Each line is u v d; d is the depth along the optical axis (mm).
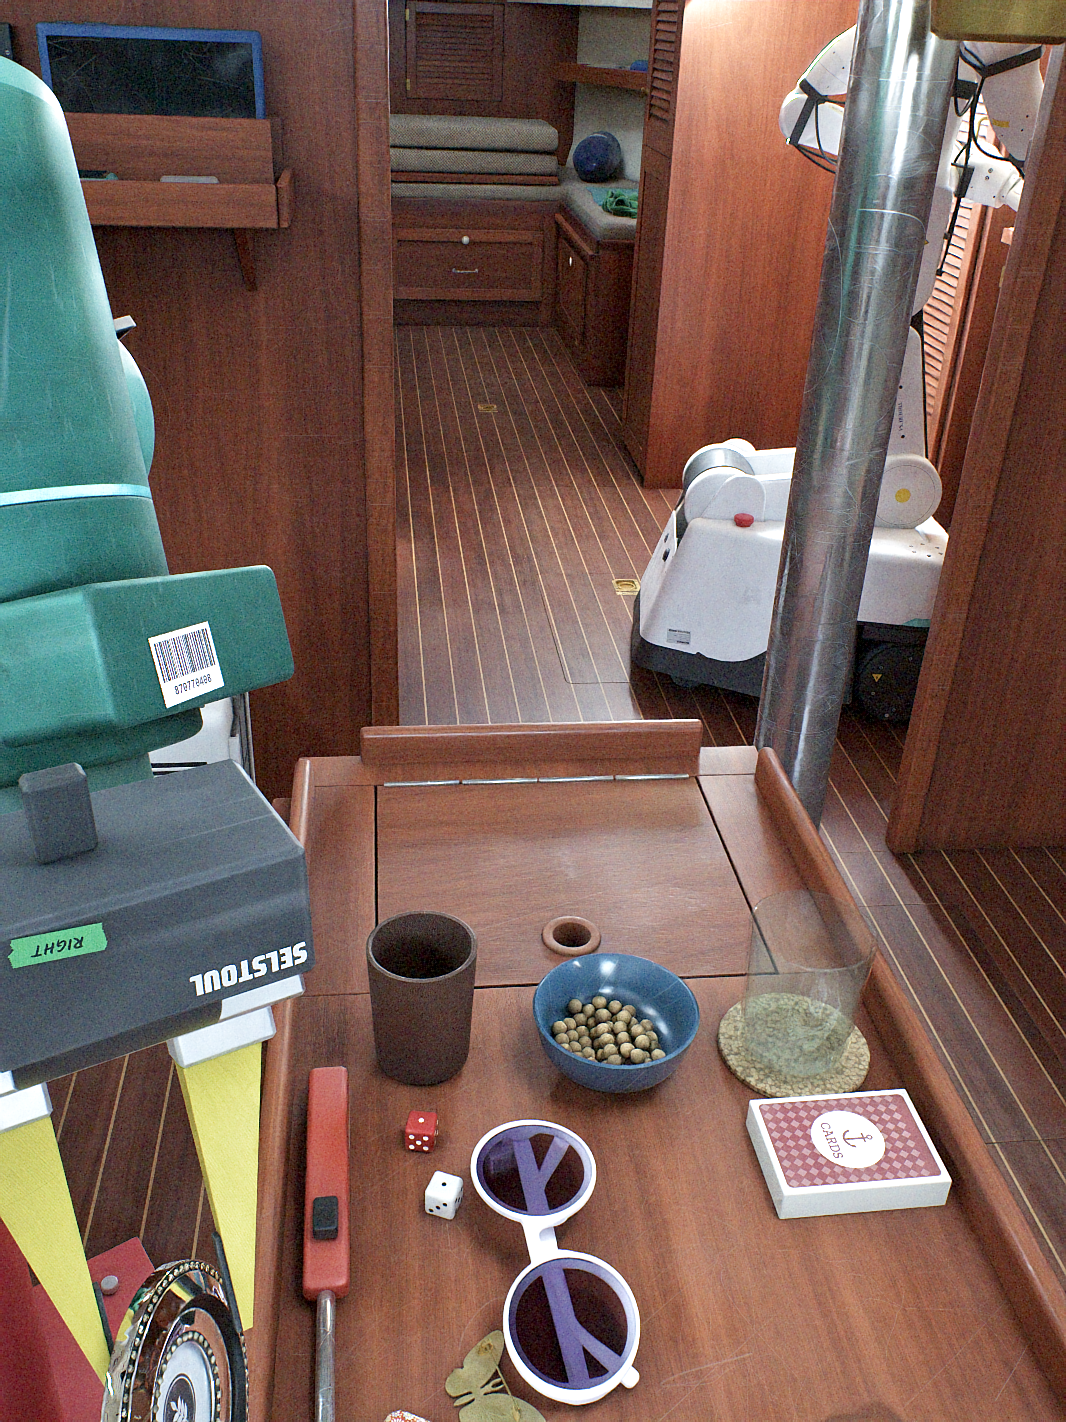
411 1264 618
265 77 1533
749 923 860
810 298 3637
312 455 1768
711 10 3246
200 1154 393
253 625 373
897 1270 626
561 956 822
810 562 1091
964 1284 620
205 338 1674
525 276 5603
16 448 323
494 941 833
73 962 242
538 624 2992
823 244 3567
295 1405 554
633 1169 674
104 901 242
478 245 5517
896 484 2541
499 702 2651
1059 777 2195
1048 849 2256
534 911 862
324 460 1773
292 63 1529
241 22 1502
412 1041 698
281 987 373
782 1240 638
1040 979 1948
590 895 880
